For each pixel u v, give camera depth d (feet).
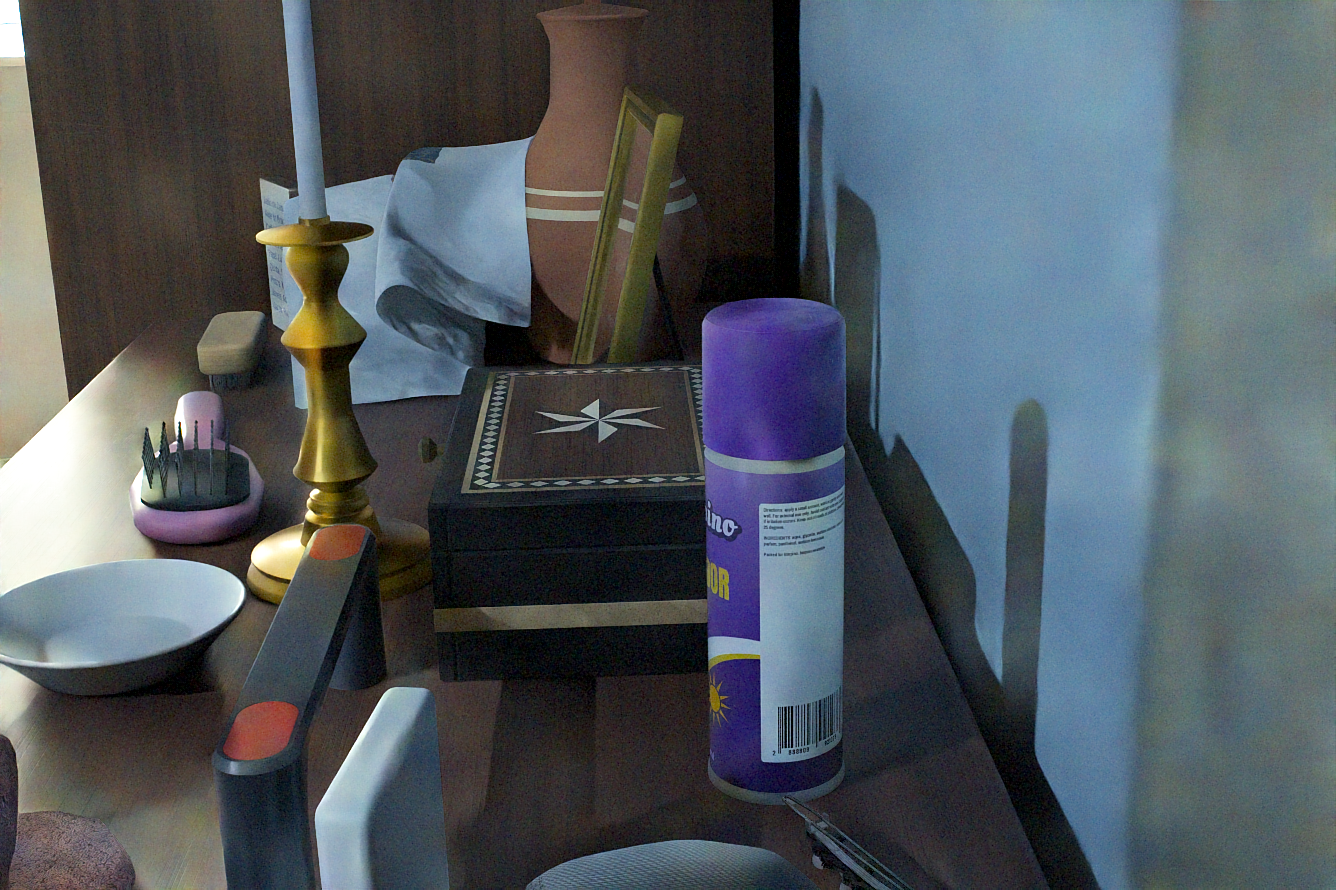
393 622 2.410
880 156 3.185
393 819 1.505
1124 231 1.666
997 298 2.241
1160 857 1.614
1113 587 1.747
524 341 3.904
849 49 3.546
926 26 2.672
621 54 3.549
